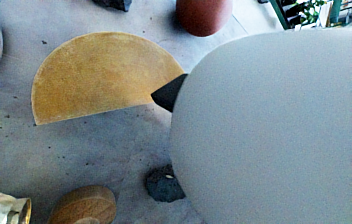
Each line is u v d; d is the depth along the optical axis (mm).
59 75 83
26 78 92
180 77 54
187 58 172
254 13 1634
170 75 132
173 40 156
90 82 94
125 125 142
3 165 91
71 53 85
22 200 86
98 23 111
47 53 96
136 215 170
